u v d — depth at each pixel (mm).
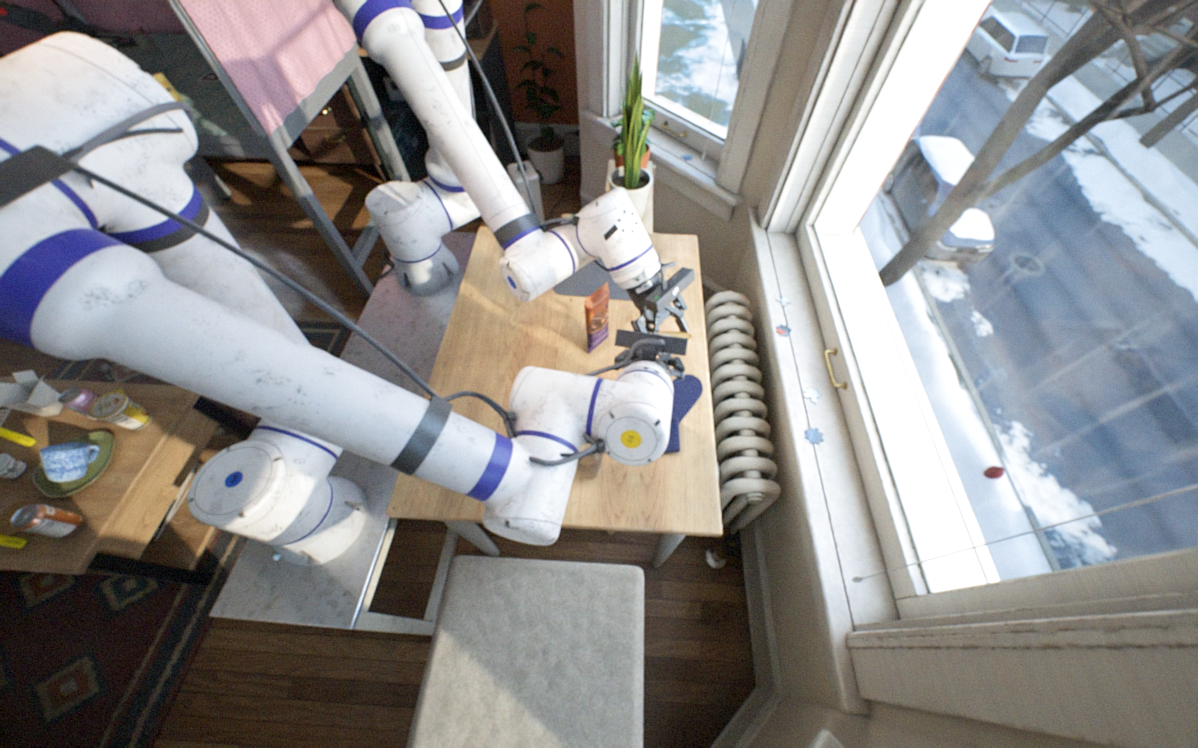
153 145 427
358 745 1253
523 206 832
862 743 753
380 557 982
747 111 1392
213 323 396
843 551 931
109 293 358
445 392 1041
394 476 1059
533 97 2313
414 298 1378
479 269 1269
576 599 561
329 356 460
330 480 956
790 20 1172
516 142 2804
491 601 559
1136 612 401
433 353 1261
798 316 1290
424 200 1222
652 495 907
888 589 891
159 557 1431
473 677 514
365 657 1369
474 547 1550
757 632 1364
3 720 1276
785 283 1364
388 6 705
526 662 524
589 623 546
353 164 2840
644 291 848
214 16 1264
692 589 1478
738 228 1718
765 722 1132
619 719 495
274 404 417
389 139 2244
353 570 944
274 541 838
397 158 2331
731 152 1523
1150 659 374
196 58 1808
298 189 1661
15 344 2032
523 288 832
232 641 1391
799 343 1236
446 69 924
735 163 1536
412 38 734
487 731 487
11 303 328
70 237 351
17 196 336
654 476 929
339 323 2101
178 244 484
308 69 1641
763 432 1243
